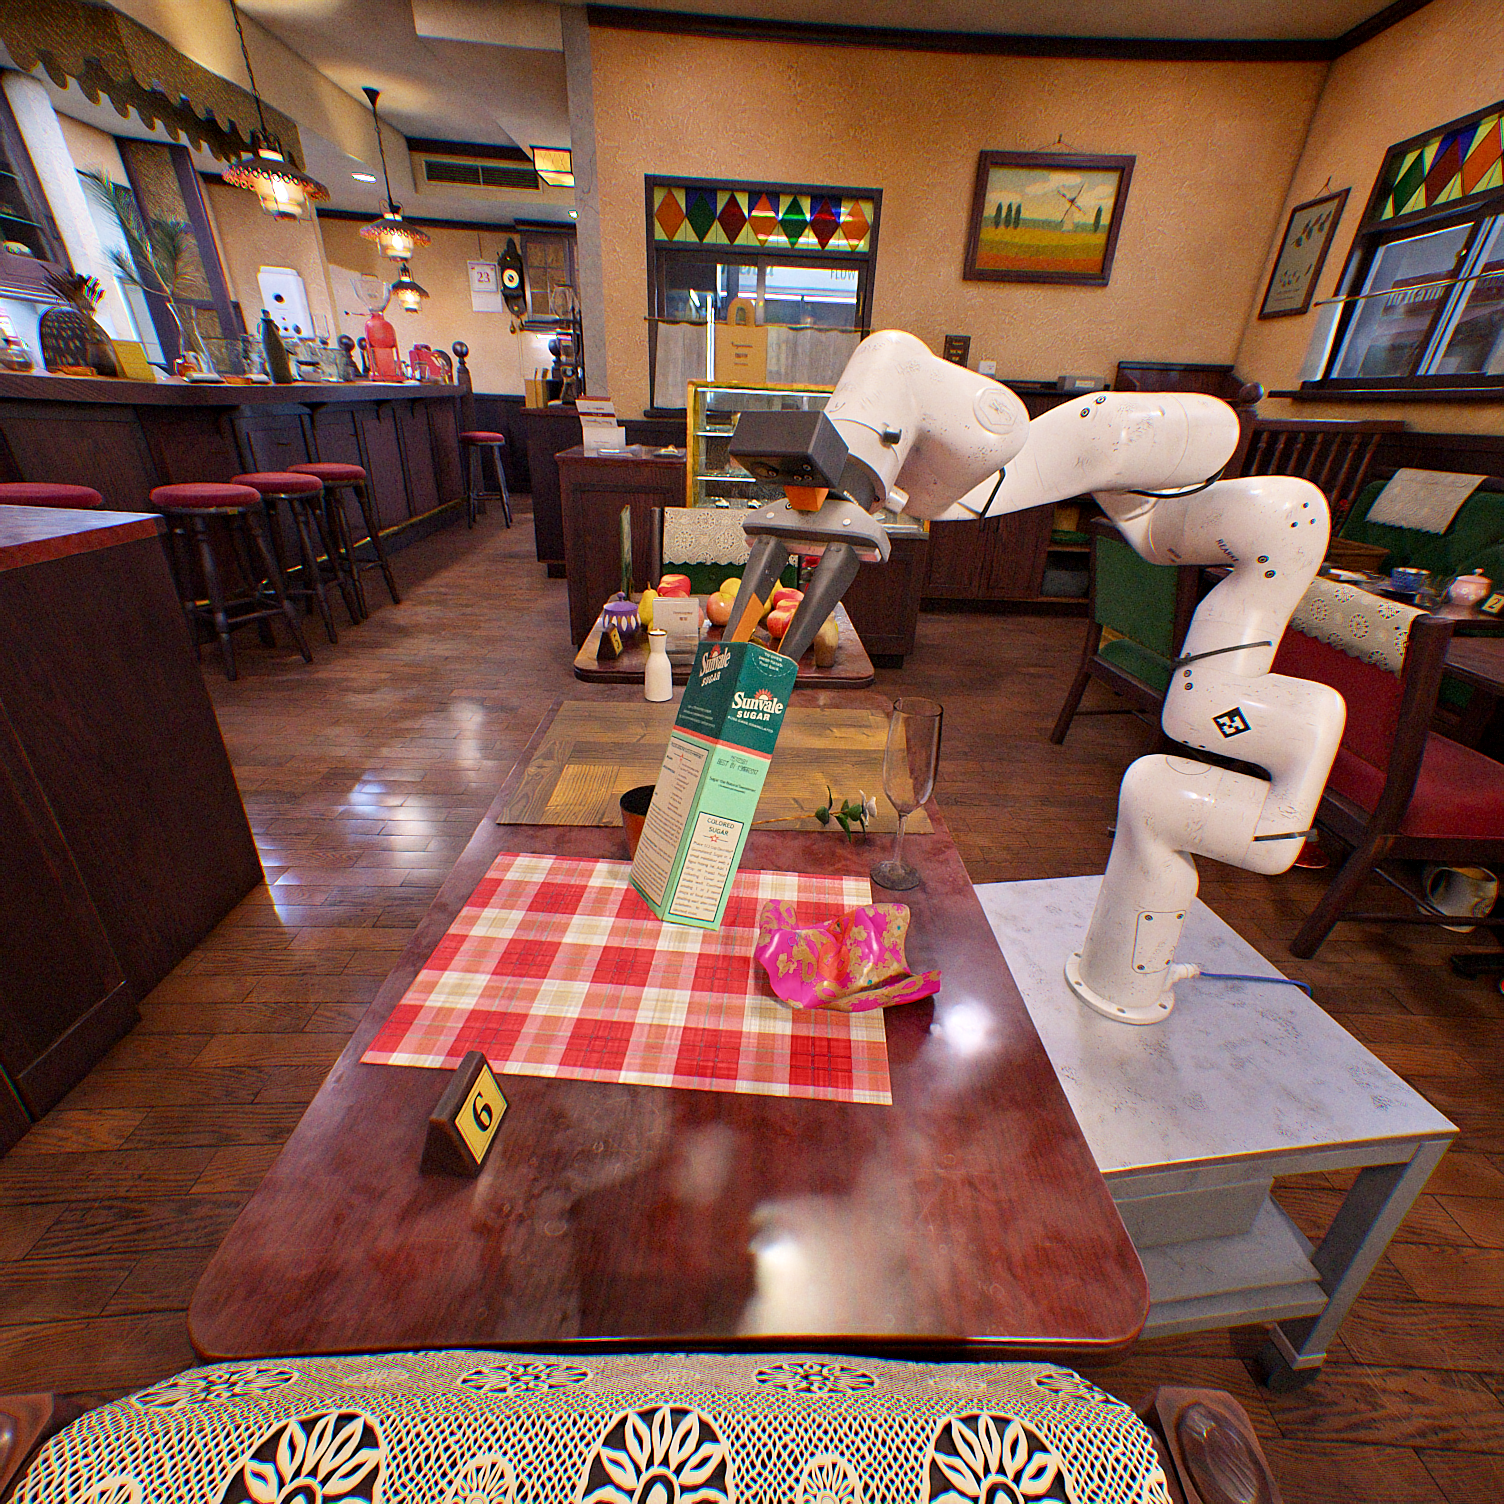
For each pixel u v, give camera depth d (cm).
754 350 302.1
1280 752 74.6
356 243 679.3
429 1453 27.4
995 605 432.5
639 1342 44.8
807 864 89.4
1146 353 417.2
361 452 458.7
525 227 650.2
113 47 322.9
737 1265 48.6
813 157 374.4
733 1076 61.5
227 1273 47.4
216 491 277.3
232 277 603.4
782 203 386.9
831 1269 48.6
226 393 309.4
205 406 327.0
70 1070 130.3
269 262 599.7
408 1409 28.5
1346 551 291.3
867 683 149.4
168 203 518.0
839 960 72.2
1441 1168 129.3
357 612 382.9
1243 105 373.4
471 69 384.1
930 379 57.8
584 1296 46.6
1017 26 347.6
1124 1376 99.5
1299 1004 92.5
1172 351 417.3
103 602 137.2
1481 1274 114.8
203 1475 26.9
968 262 393.0
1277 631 76.8
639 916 79.2
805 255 391.7
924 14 339.2
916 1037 66.2
